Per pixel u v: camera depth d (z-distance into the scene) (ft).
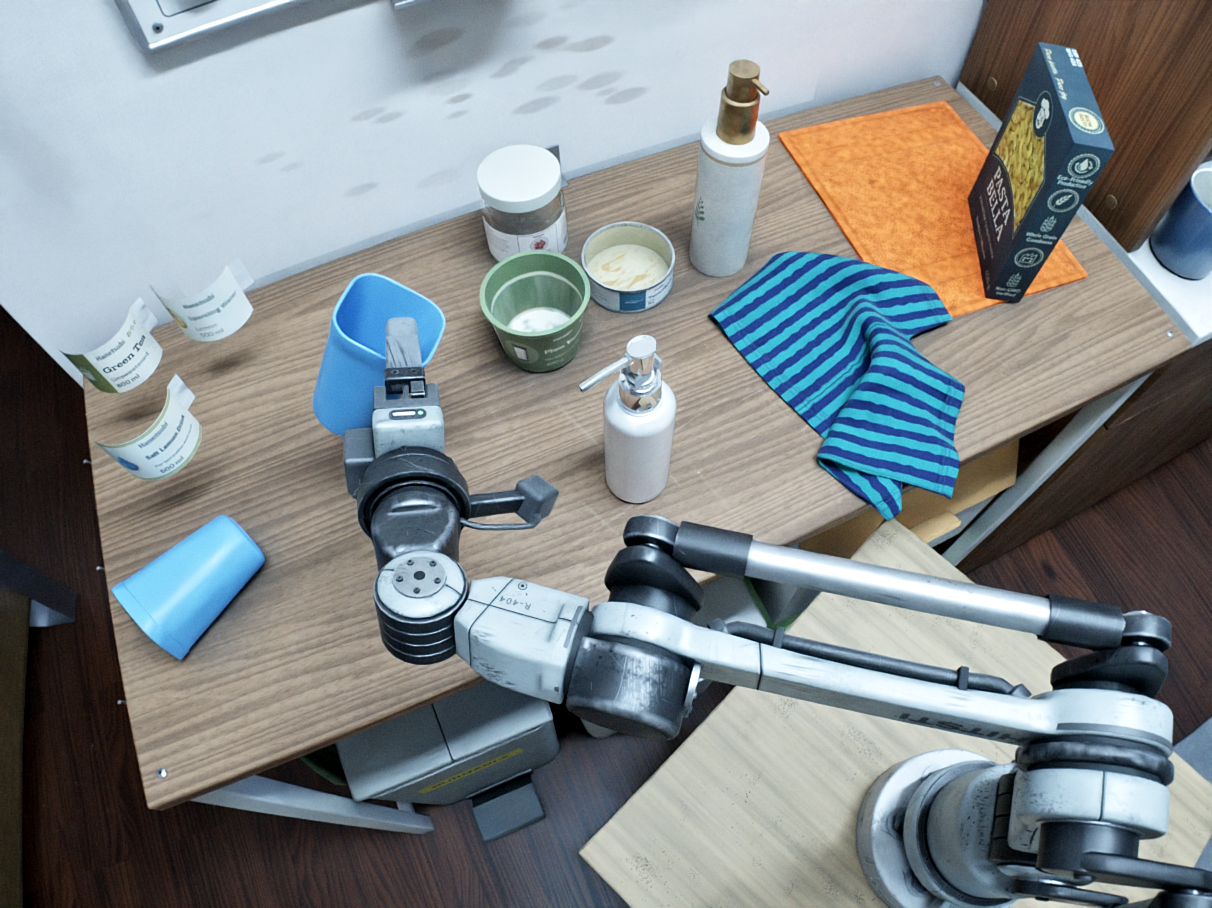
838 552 3.008
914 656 2.303
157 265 2.205
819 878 2.019
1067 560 4.960
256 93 1.910
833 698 1.056
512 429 2.145
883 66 2.784
